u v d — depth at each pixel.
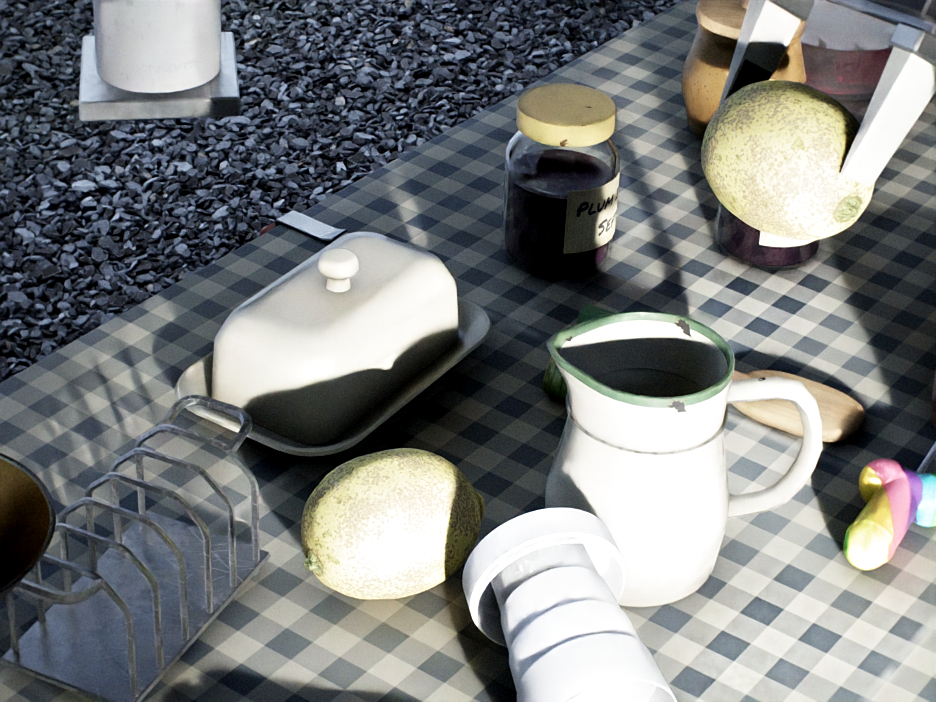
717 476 1.035
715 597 1.066
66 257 2.781
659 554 1.030
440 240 1.357
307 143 3.082
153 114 1.479
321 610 1.043
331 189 2.967
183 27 1.462
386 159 3.056
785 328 1.287
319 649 1.018
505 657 1.020
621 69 1.588
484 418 1.191
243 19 3.502
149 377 1.210
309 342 1.137
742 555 1.096
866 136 0.949
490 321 1.248
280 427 1.152
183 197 2.933
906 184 1.454
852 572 1.087
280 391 1.141
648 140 1.490
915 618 1.057
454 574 1.072
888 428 1.200
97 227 2.852
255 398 1.154
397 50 3.369
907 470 1.119
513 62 3.357
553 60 3.365
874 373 1.248
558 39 3.439
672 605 1.059
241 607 1.042
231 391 1.162
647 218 1.394
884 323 1.297
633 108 1.532
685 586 1.054
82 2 3.482
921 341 1.281
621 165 1.456
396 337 1.178
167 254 2.796
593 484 1.024
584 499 1.030
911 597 1.071
